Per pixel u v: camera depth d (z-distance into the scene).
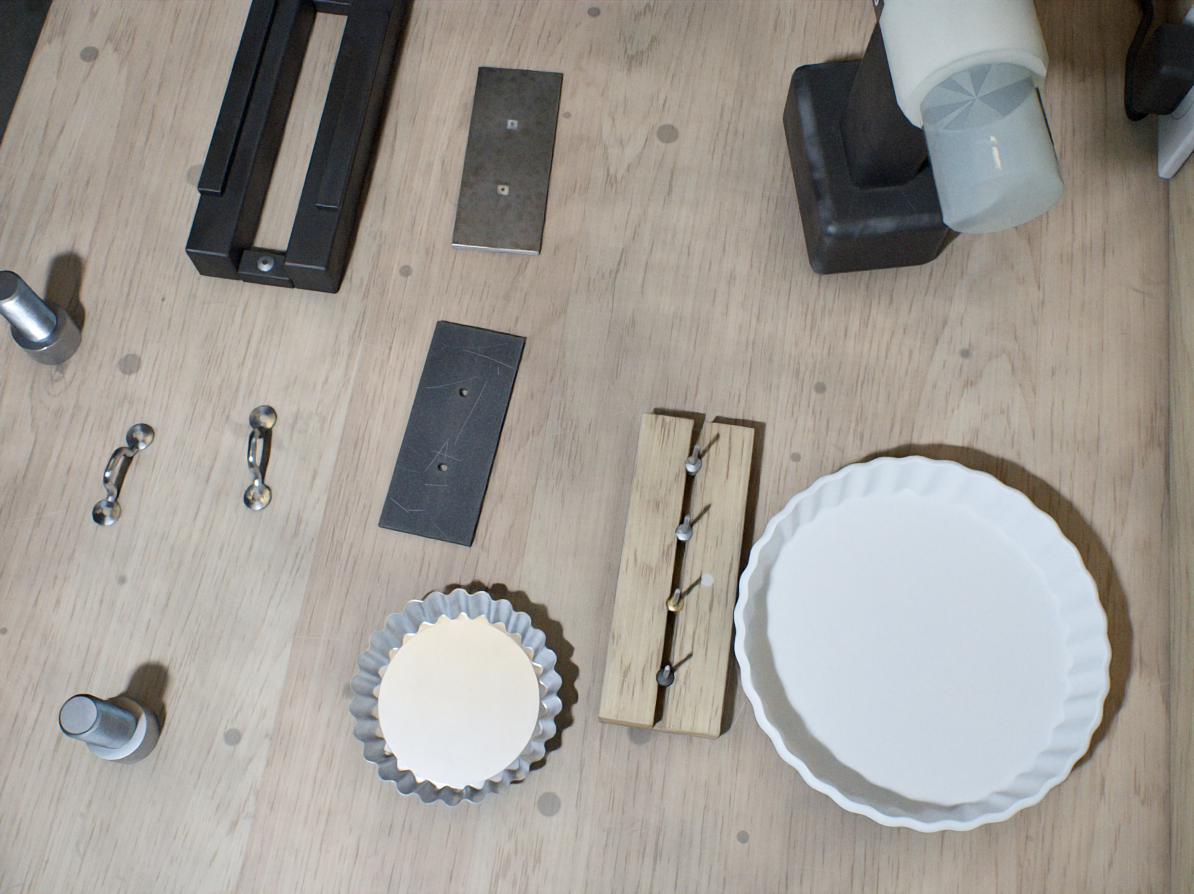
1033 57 0.501
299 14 0.741
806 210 0.697
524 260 0.713
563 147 0.738
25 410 0.683
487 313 0.702
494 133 0.737
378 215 0.723
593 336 0.697
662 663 0.632
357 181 0.714
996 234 0.718
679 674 0.618
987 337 0.697
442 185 0.730
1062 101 0.748
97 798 0.615
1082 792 0.615
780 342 0.696
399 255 0.715
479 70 0.752
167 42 0.764
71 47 0.763
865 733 0.619
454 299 0.705
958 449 0.675
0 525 0.662
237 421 0.681
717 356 0.693
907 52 0.513
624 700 0.614
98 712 0.565
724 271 0.711
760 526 0.661
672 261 0.713
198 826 0.610
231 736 0.625
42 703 0.630
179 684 0.633
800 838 0.608
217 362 0.693
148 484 0.669
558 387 0.687
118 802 0.614
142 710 0.609
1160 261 0.712
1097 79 0.753
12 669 0.636
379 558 0.655
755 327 0.699
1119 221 0.721
